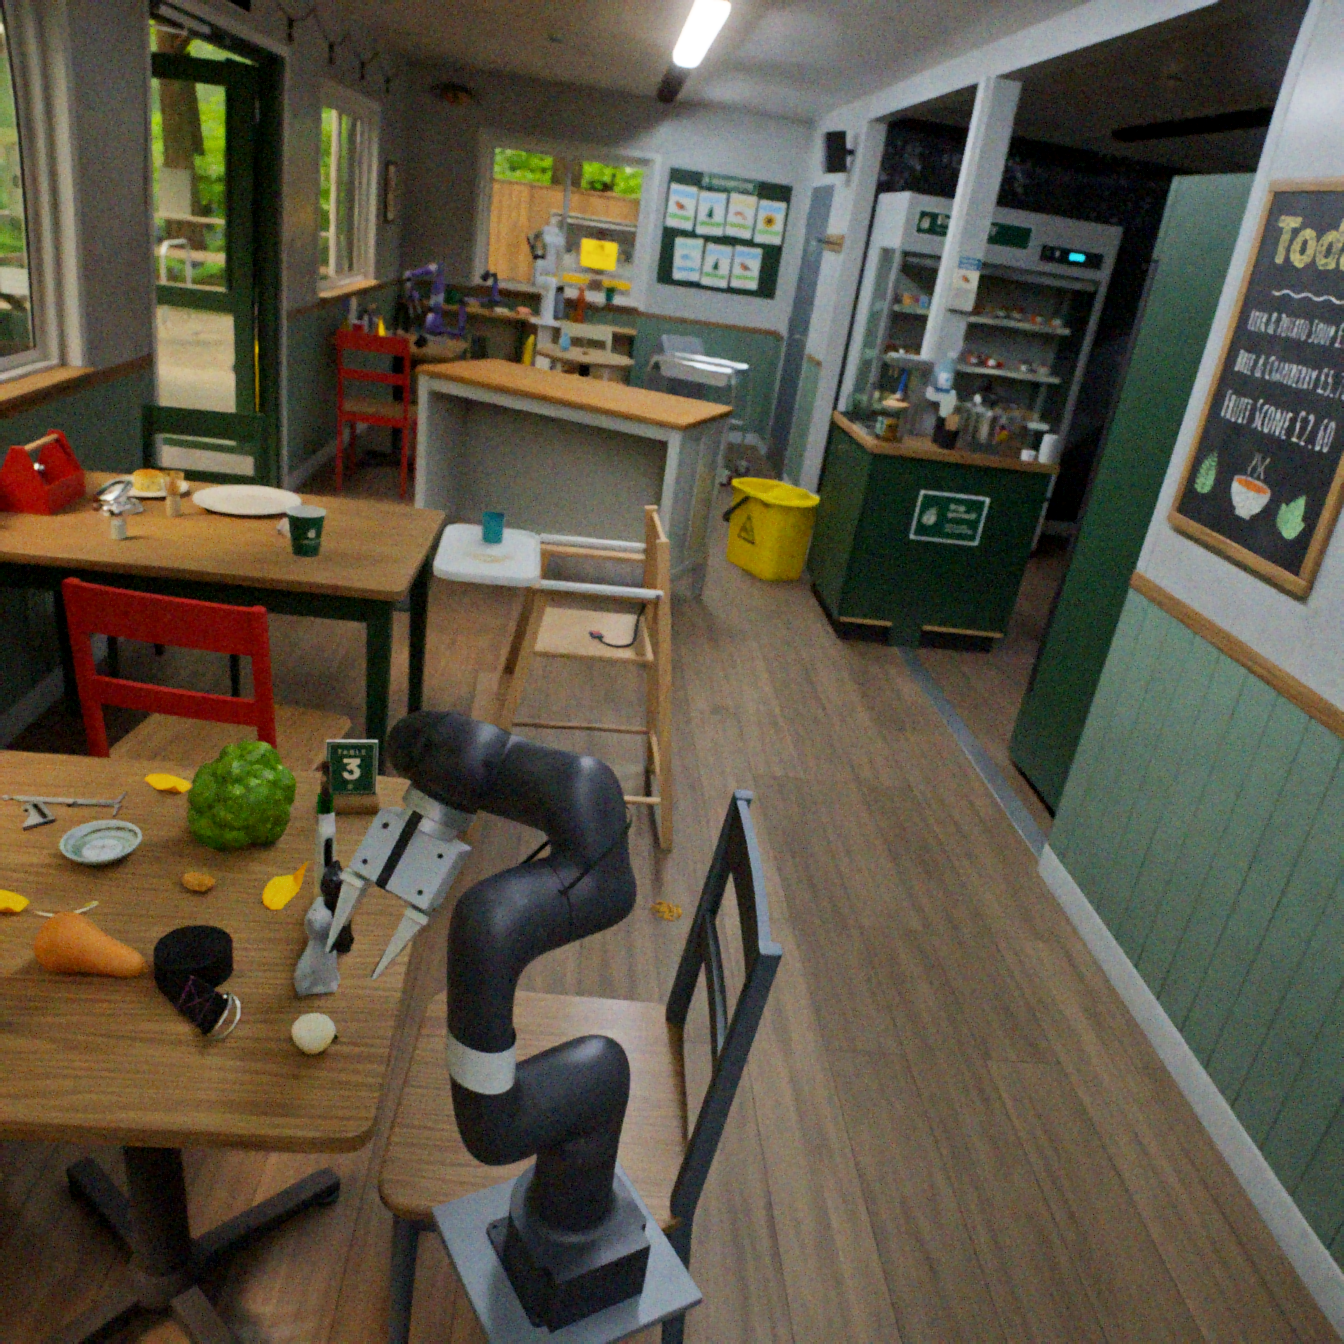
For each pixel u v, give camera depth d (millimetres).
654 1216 1321
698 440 4364
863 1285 1773
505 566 2677
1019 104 5608
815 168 7573
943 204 5686
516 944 873
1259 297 2299
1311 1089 1923
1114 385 6864
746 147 7997
